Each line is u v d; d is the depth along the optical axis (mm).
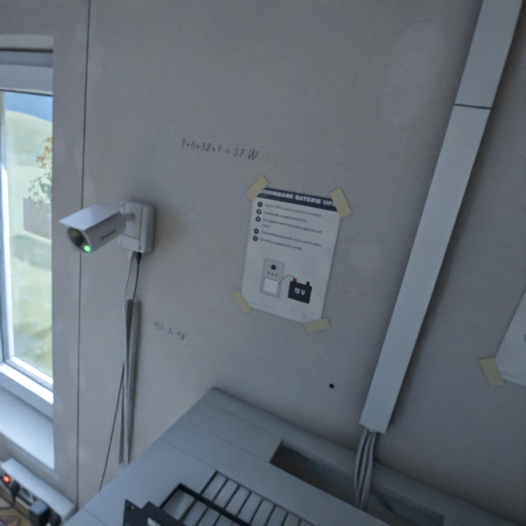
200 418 605
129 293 741
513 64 406
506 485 500
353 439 589
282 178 553
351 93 487
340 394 583
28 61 910
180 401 740
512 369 467
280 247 575
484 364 480
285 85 522
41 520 957
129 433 825
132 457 846
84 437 914
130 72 633
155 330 730
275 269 586
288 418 635
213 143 591
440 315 495
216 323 661
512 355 464
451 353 498
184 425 583
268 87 534
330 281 553
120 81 646
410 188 479
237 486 497
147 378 768
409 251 496
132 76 633
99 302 786
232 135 574
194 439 559
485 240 454
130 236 677
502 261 450
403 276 505
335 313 559
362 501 519
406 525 579
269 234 578
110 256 743
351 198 515
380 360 517
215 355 676
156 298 711
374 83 472
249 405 658
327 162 519
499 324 465
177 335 707
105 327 794
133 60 625
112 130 676
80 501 986
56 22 683
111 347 798
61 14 674
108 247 741
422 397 527
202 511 452
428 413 528
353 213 518
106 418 858
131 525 405
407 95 459
